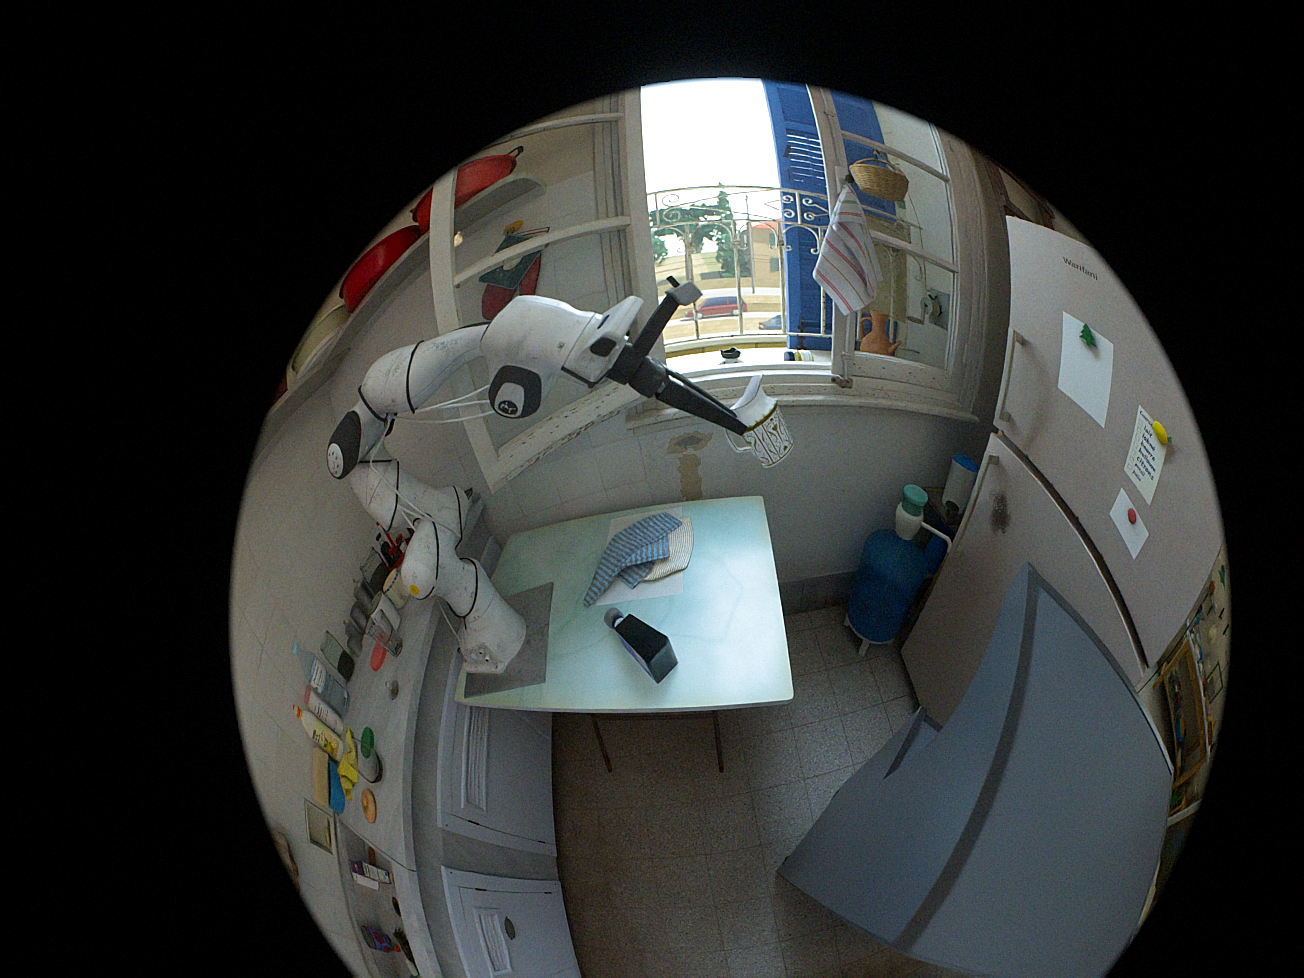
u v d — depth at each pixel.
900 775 0.431
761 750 1.329
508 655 0.698
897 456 1.070
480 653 0.647
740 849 1.114
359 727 0.417
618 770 1.303
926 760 0.349
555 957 0.605
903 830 0.264
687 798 1.235
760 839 1.131
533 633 0.746
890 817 0.337
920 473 1.134
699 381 0.795
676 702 0.651
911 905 0.139
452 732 0.636
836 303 0.568
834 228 0.378
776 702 0.647
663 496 1.083
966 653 0.924
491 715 0.852
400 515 0.364
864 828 0.416
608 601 0.795
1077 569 0.410
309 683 0.273
